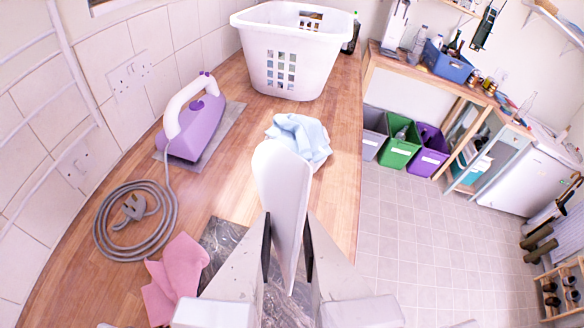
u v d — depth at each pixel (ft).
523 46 3.398
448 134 5.882
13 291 0.604
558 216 3.518
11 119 0.619
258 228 0.318
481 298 3.524
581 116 3.344
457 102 5.112
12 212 0.675
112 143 1.478
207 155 1.709
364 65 5.225
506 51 3.715
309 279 0.289
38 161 0.847
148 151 1.680
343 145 1.966
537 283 3.564
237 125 2.001
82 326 0.745
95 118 1.156
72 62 0.855
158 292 0.998
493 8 3.189
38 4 0.545
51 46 0.741
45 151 0.890
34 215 0.839
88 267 0.986
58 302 0.776
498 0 3.002
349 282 0.220
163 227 1.255
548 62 3.262
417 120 6.074
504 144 4.520
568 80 3.184
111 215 1.254
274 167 0.391
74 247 1.038
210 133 1.770
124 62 1.344
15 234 0.687
